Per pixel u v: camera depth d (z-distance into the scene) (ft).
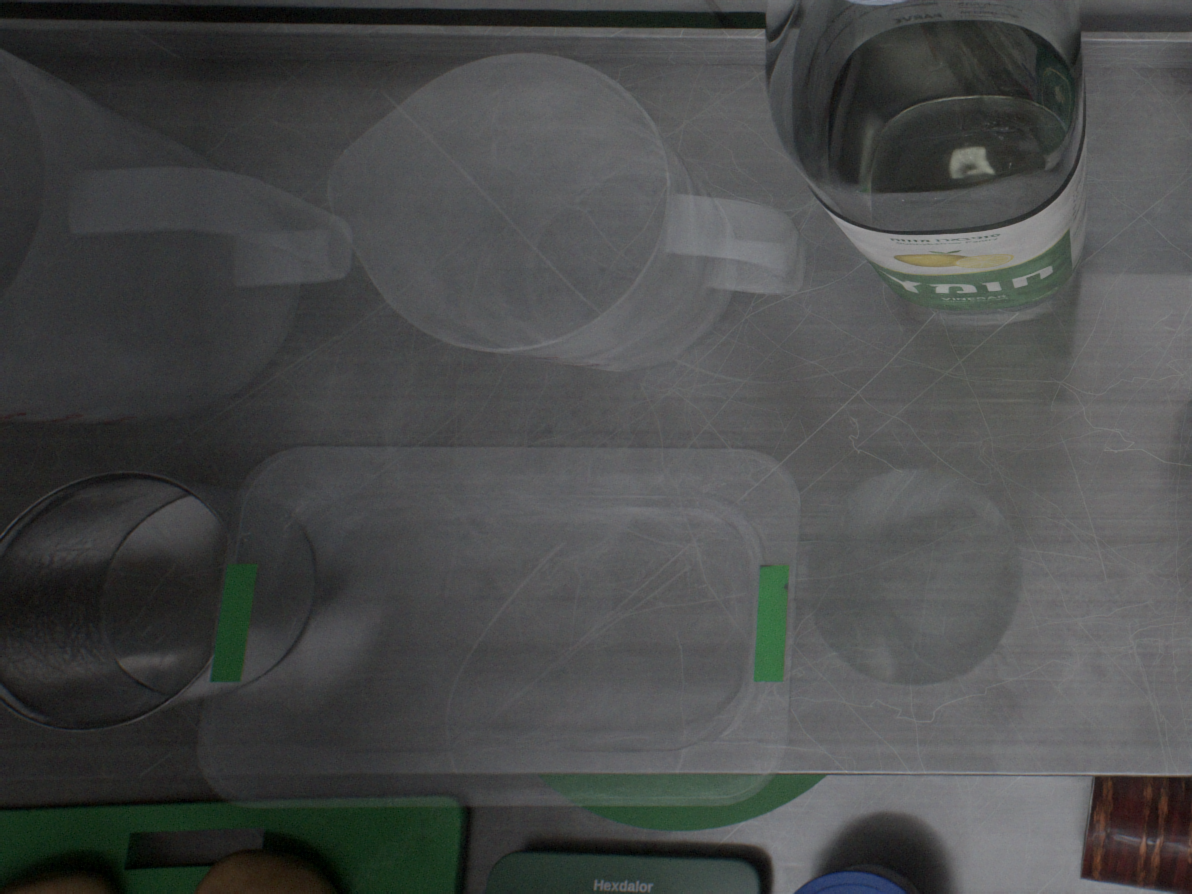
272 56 1.726
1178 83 1.733
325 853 3.205
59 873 3.117
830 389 1.654
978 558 1.613
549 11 1.718
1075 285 1.680
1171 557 1.613
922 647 1.593
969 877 3.225
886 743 1.571
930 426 1.645
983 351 1.663
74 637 1.551
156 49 1.707
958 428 1.645
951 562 1.612
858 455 1.638
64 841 3.214
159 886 3.193
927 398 1.652
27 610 1.501
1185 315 1.672
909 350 1.664
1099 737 1.572
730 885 3.156
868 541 1.618
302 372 1.660
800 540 1.618
